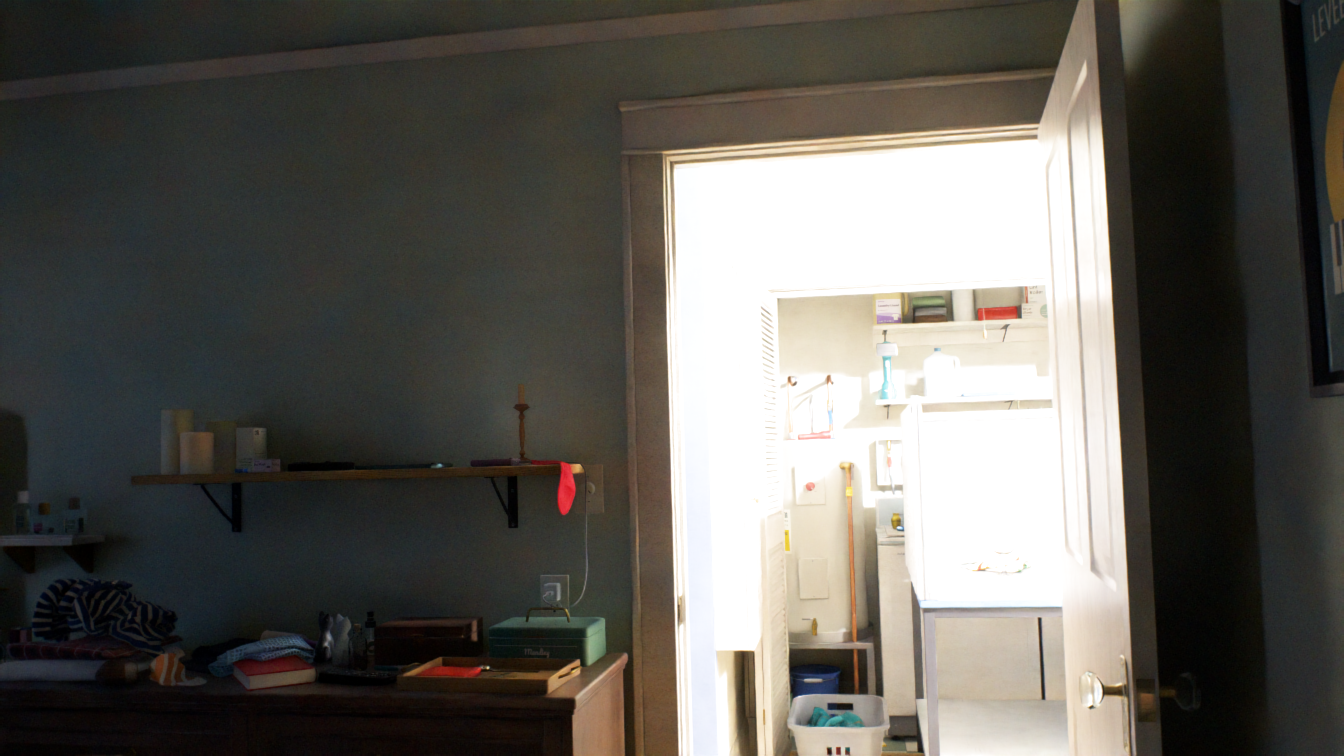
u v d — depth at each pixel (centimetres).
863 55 255.0
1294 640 140.4
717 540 387.1
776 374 480.9
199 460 256.0
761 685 425.7
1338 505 126.0
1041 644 480.0
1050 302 237.1
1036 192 467.0
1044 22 248.5
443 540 264.5
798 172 484.9
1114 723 170.6
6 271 289.9
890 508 550.4
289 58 277.6
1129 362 155.4
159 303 281.5
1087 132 173.5
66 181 288.6
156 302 281.7
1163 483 199.3
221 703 217.8
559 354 262.6
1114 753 171.7
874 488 570.3
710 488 388.4
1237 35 152.2
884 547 490.5
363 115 275.3
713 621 383.7
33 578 282.6
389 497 267.5
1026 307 545.6
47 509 274.9
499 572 261.6
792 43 258.0
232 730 218.6
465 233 268.6
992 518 473.8
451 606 263.1
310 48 279.0
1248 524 156.0
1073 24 181.5
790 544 518.0
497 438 263.9
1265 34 142.0
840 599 513.4
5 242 290.6
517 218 266.6
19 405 286.6
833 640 508.7
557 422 261.6
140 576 277.5
